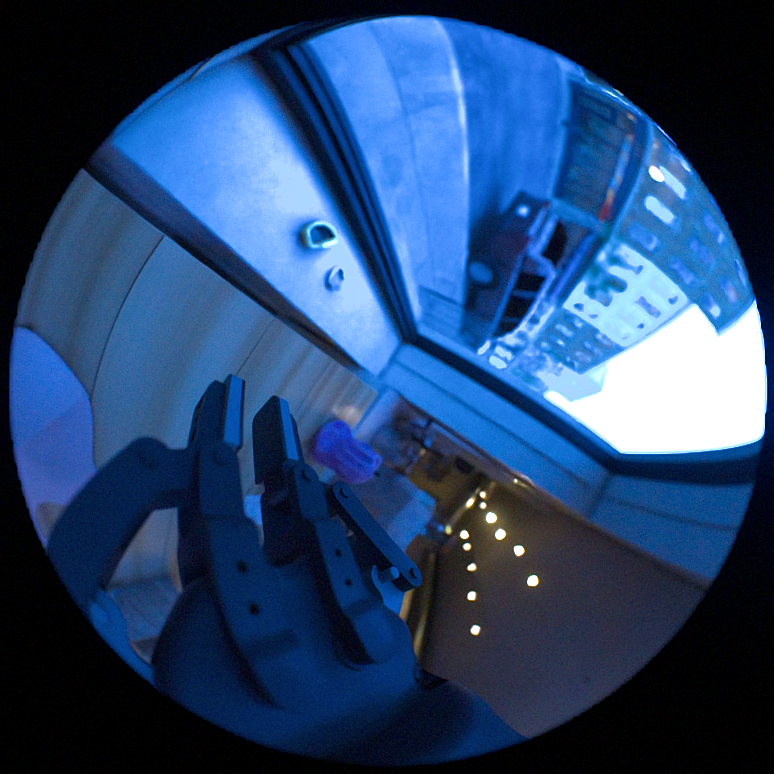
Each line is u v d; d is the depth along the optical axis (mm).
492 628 1733
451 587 3580
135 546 120
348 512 77
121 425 96
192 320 118
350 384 360
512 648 1198
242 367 176
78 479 58
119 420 93
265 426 89
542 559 2071
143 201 300
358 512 82
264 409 96
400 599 67
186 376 134
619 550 1092
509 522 3635
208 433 55
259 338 176
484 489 6209
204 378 149
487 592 2507
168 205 307
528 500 2786
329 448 349
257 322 165
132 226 52
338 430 362
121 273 61
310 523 56
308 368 253
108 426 85
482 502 5859
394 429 1517
